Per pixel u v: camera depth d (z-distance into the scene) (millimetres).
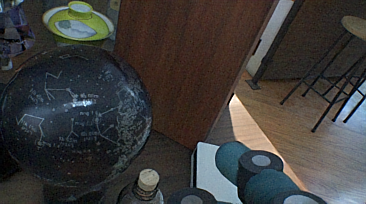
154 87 361
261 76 1947
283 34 1741
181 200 100
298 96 2059
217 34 292
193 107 353
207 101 340
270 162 137
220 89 325
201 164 346
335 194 1455
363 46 2188
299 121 1836
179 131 384
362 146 1827
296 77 2120
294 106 1948
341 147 1758
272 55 1840
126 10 319
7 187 291
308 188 1434
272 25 1850
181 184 352
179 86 345
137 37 332
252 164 136
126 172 342
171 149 388
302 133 1752
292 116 1855
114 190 321
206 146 370
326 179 1516
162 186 342
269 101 1908
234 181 145
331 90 2268
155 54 334
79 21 410
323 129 1845
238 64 300
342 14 1823
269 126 1712
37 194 294
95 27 420
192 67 324
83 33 407
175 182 351
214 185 329
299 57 1961
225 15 279
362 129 1975
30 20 516
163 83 352
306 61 2027
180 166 371
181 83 341
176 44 316
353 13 1860
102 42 433
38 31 498
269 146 447
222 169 151
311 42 1897
